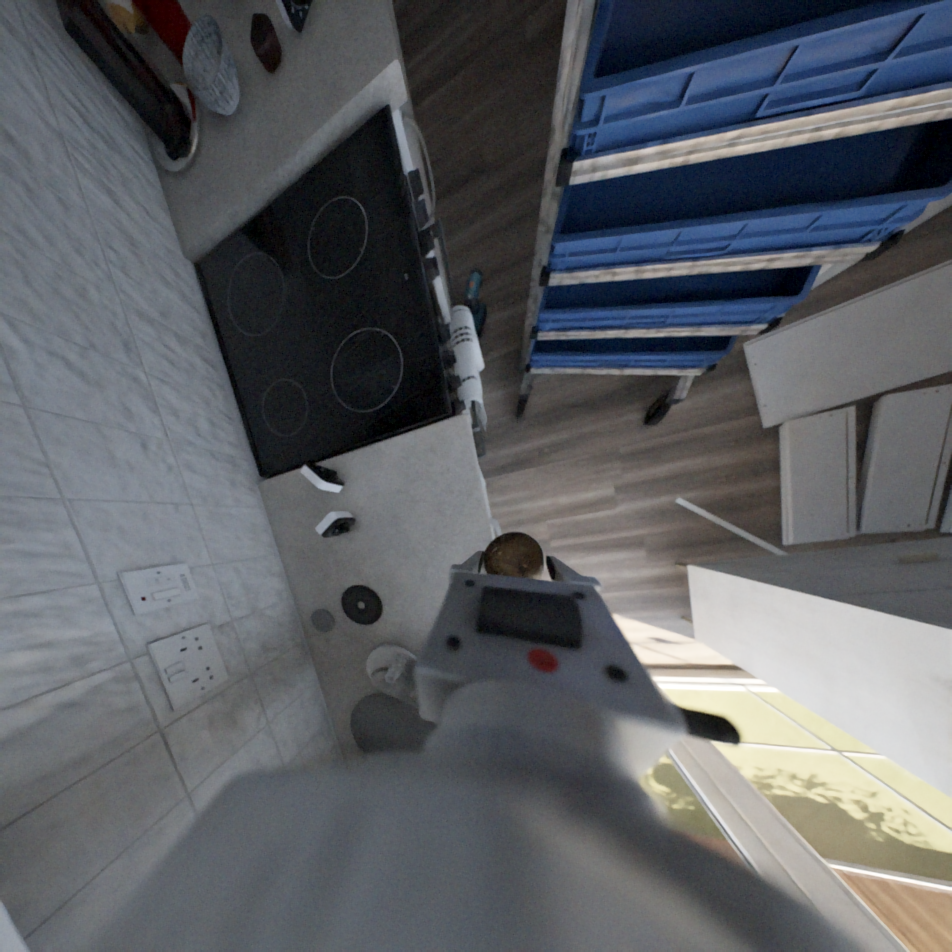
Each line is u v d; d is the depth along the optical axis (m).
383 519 0.531
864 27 0.256
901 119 0.299
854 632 0.532
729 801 0.684
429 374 0.460
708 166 0.457
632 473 1.109
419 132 0.476
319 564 0.608
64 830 0.299
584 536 1.215
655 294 0.640
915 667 0.458
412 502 0.503
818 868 0.538
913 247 0.780
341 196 0.446
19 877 0.269
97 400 0.388
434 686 0.084
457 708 0.071
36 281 0.352
